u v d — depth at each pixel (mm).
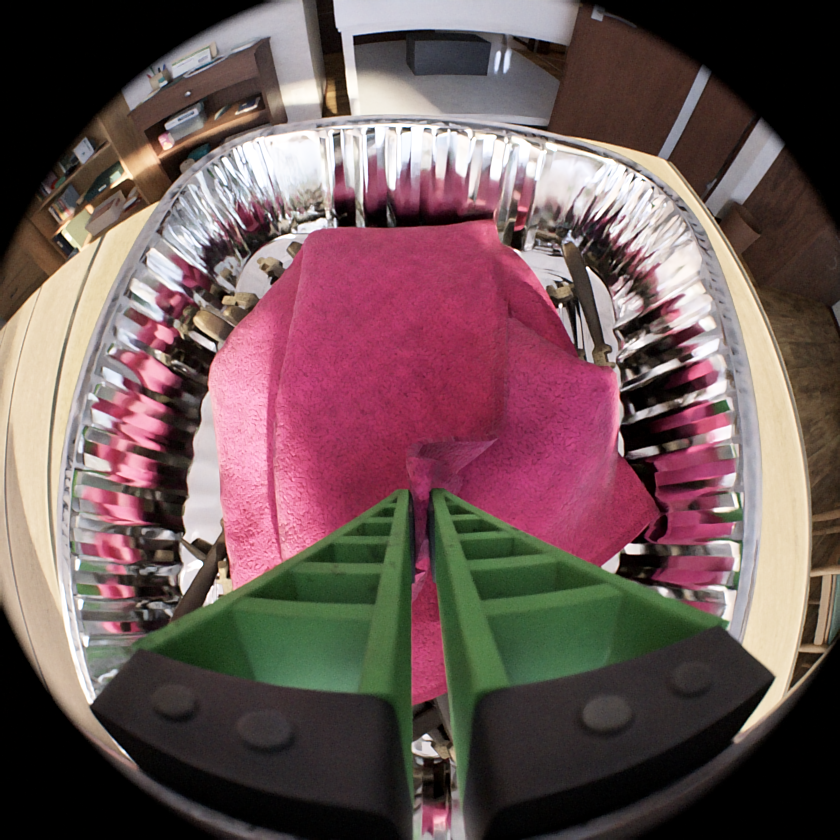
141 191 1123
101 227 1196
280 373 127
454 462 116
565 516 126
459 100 1161
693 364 121
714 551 99
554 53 2017
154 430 133
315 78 1112
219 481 153
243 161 136
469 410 130
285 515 114
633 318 159
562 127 1027
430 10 532
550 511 123
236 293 159
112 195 1150
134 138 853
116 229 197
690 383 124
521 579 52
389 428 133
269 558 125
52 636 117
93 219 1133
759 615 136
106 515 103
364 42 1767
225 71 659
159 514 134
